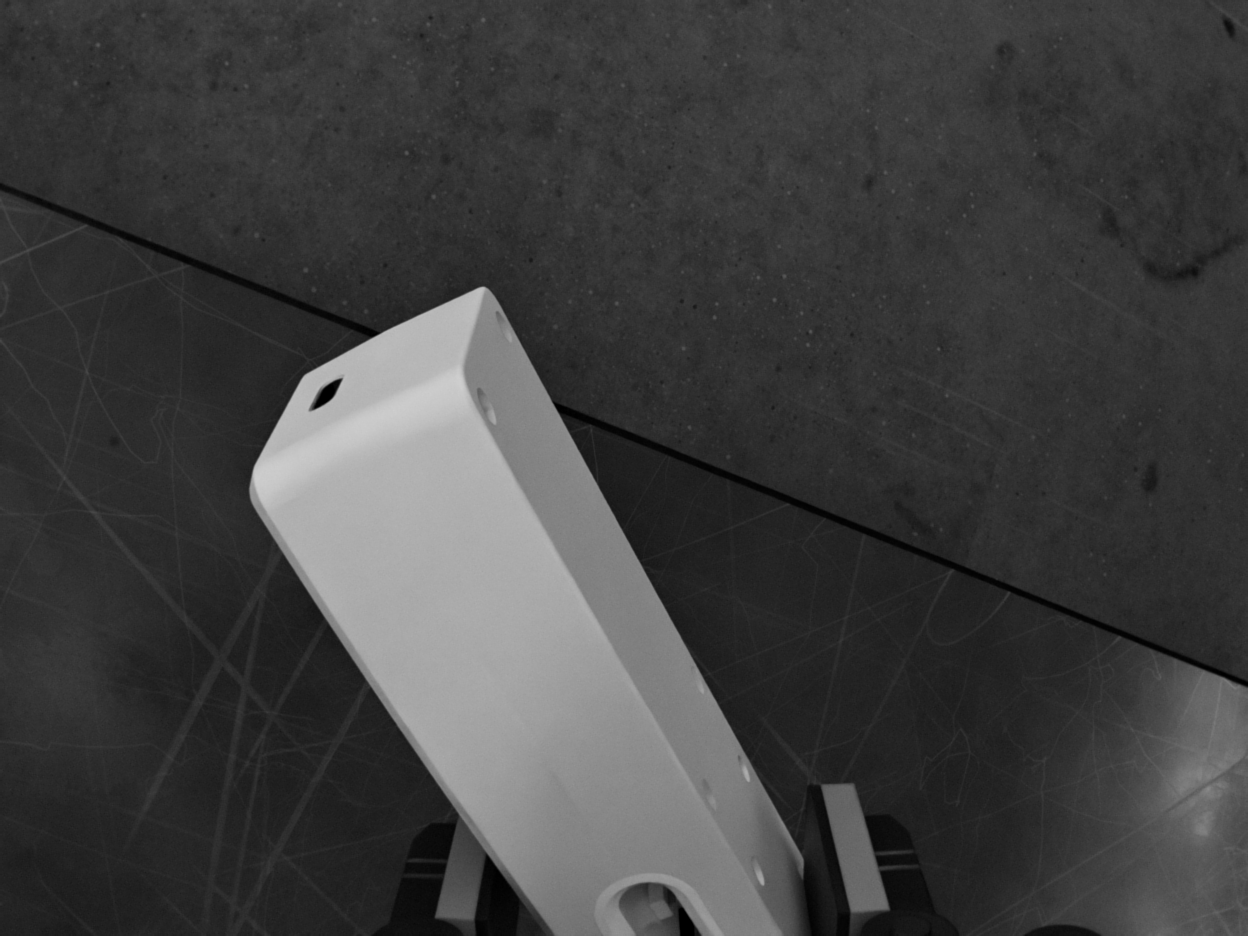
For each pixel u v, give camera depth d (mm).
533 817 167
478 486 149
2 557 288
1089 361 1608
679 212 1420
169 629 303
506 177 1355
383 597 154
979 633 378
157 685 302
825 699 362
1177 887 409
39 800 291
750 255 1449
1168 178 1654
